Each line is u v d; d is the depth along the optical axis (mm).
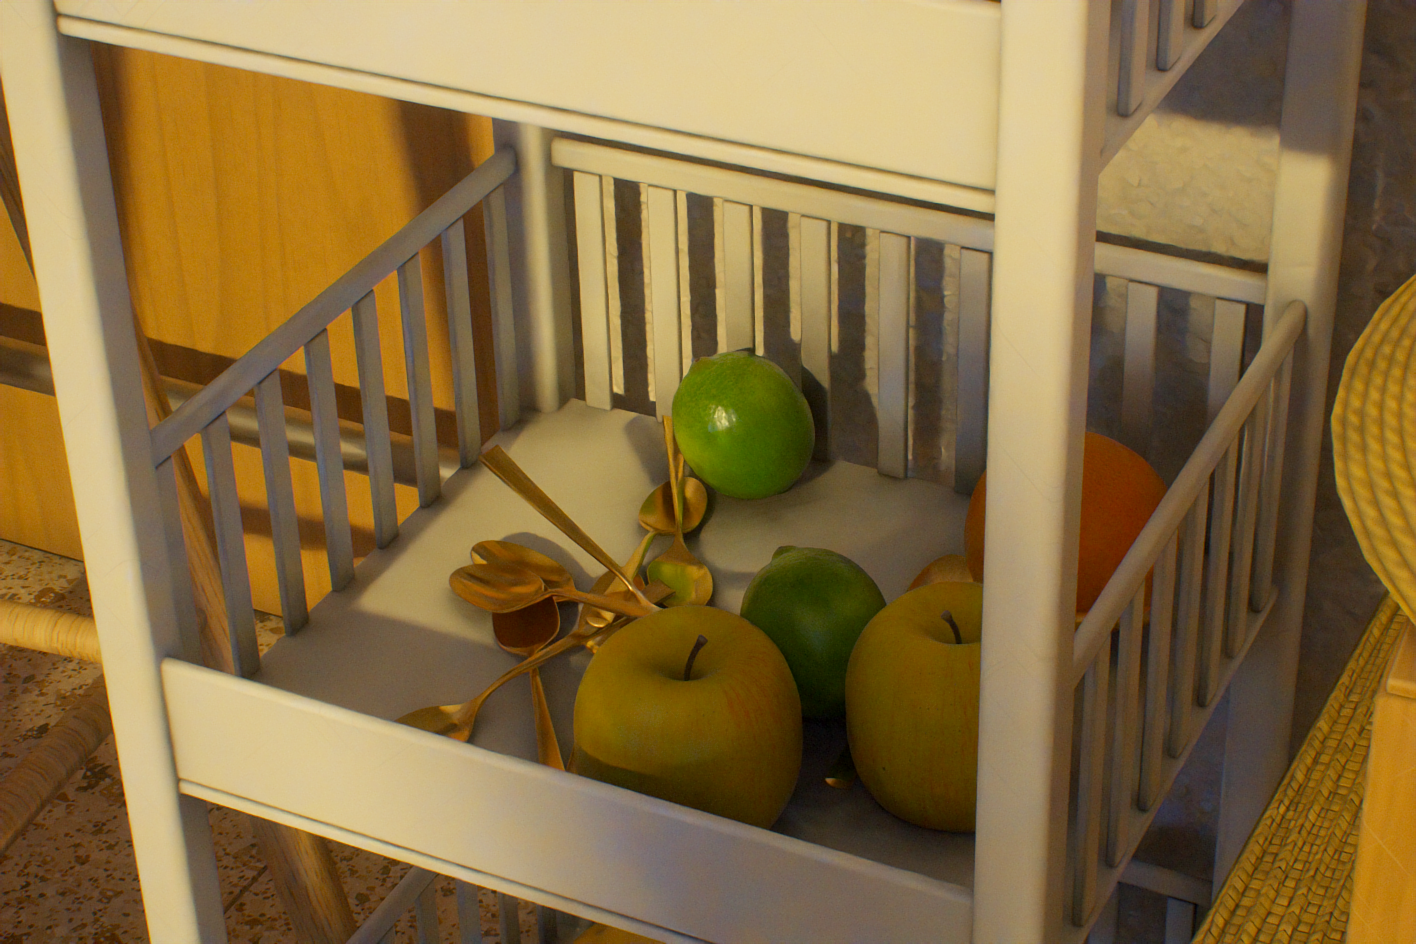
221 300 1551
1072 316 713
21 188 850
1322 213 968
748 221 1089
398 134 1438
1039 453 734
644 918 897
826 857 849
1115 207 1054
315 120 1458
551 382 1160
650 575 1054
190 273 1552
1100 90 691
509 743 980
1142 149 1037
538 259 1130
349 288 1017
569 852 897
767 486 1088
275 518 1009
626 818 878
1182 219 1044
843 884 851
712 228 1141
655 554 1077
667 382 1146
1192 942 742
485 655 1024
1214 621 969
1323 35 935
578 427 1157
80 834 1493
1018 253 706
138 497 908
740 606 1047
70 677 1611
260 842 1301
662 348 1138
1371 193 1006
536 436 1152
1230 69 1006
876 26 699
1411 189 998
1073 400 729
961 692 902
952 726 903
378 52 772
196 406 945
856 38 703
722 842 865
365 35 771
